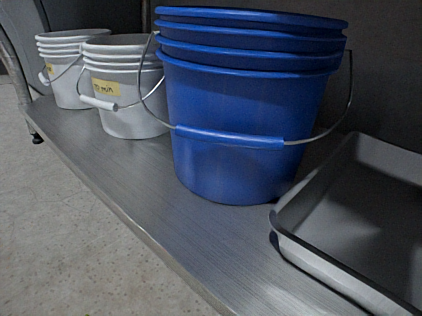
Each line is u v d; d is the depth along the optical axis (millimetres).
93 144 530
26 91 705
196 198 399
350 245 326
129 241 494
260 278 288
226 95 287
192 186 400
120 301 390
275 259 310
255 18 231
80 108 684
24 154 741
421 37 482
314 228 352
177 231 342
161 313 379
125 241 494
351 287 229
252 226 355
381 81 546
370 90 571
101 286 410
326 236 340
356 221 364
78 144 527
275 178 367
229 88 281
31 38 870
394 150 454
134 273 436
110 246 482
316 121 700
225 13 234
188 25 260
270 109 292
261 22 236
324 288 276
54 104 718
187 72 297
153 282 424
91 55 455
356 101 604
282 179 378
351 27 544
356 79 584
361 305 250
